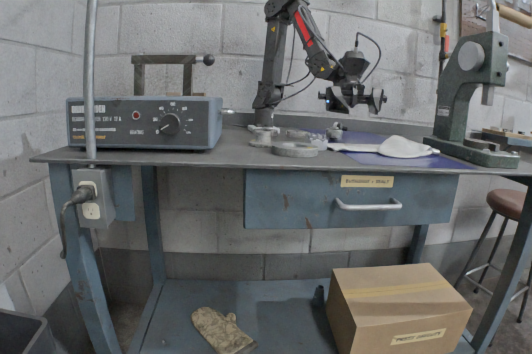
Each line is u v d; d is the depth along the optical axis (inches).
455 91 28.59
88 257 20.10
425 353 30.44
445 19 39.87
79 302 20.20
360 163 20.37
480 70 24.45
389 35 41.65
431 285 34.76
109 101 17.95
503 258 58.62
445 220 22.65
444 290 33.48
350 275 37.49
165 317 36.36
